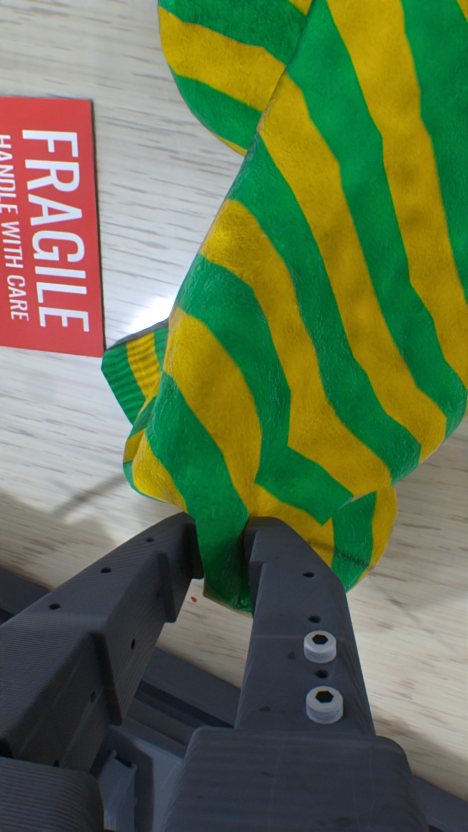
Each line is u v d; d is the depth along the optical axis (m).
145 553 0.104
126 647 0.095
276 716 0.072
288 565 0.099
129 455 0.136
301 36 0.125
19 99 0.176
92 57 0.169
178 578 0.111
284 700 0.074
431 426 0.144
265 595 0.093
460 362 0.151
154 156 0.176
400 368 0.142
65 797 0.051
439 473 0.195
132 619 0.097
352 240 0.135
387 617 0.221
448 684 0.227
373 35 0.125
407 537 0.207
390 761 0.053
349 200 0.133
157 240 0.185
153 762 0.204
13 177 0.185
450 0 0.123
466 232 0.145
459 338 0.150
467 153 0.137
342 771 0.052
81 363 0.207
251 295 0.118
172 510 0.223
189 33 0.154
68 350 0.205
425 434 0.143
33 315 0.202
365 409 0.136
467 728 0.234
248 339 0.115
